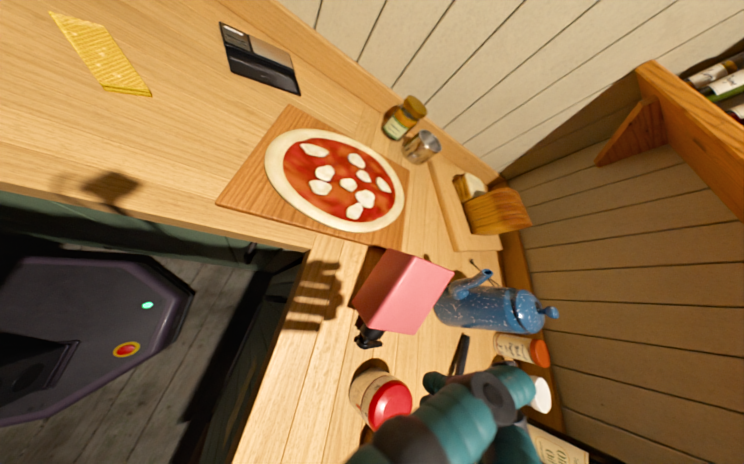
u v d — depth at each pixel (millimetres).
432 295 245
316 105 383
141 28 253
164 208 206
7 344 447
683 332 324
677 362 318
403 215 396
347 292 288
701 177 367
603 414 355
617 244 427
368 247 337
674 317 336
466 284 303
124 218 280
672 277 354
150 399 677
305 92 378
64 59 202
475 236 521
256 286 959
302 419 211
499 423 57
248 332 704
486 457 58
